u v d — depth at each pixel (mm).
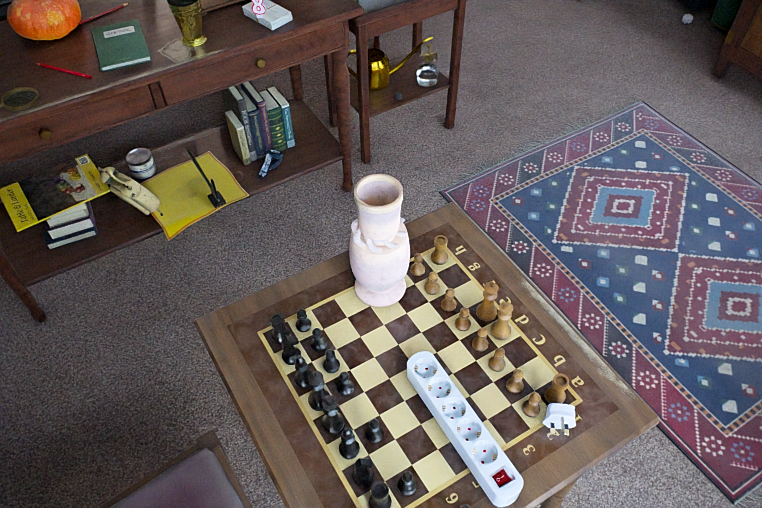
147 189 2014
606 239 2250
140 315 2070
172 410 1857
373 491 938
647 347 1969
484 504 981
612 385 1107
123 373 1935
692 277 2140
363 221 1067
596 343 1981
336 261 1289
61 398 1884
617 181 2435
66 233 2016
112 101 1667
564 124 2662
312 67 2938
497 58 2970
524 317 1198
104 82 1632
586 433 1052
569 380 1114
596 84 2836
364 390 1105
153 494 1256
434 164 2514
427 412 1078
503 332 1158
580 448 1036
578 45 3032
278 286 1250
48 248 2021
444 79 2509
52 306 2096
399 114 2714
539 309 1210
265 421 1071
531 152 2545
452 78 2459
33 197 1977
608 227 2287
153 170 2225
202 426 1824
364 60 2167
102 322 2054
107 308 2089
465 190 2412
